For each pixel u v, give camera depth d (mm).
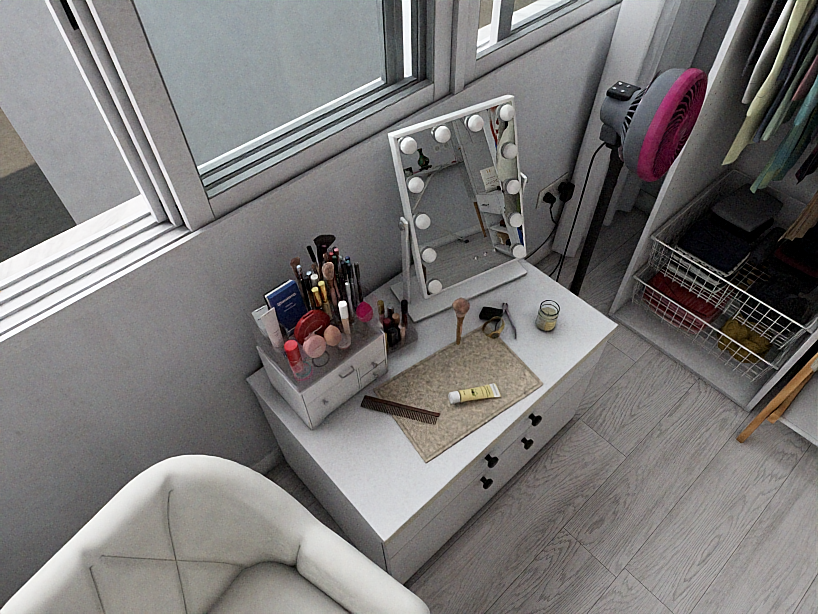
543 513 1758
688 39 1901
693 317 1976
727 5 1885
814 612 1581
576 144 2021
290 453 1643
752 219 1923
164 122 944
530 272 1647
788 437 1902
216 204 1116
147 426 1338
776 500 1773
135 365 1200
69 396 1128
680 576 1643
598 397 2004
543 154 1895
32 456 1153
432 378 1428
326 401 1294
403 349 1488
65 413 1146
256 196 1173
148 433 1355
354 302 1261
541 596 1615
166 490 1020
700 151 1727
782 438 1900
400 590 1069
